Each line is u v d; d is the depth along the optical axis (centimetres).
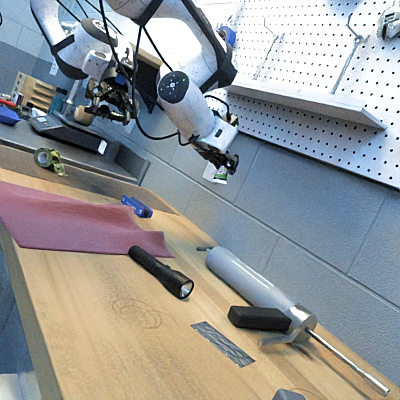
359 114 76.2
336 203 87.1
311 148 92.9
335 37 95.1
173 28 168.3
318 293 85.3
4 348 54.9
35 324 44.5
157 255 80.5
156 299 61.5
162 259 80.2
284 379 54.4
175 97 78.1
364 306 76.9
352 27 91.9
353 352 75.3
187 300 66.0
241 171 113.7
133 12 71.1
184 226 115.5
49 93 240.1
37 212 75.0
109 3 70.6
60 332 43.5
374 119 76.4
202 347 53.3
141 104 175.0
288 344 66.0
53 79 306.0
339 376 62.6
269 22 115.7
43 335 42.0
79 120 169.1
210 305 68.1
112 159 179.8
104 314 50.9
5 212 68.9
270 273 96.7
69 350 41.3
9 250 60.4
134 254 72.6
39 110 218.4
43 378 39.3
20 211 72.1
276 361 58.5
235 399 45.3
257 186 107.2
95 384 38.1
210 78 84.0
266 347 61.6
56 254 61.9
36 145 138.3
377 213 79.3
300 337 68.2
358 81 87.1
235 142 118.8
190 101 79.0
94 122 215.0
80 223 79.7
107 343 45.2
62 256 62.1
